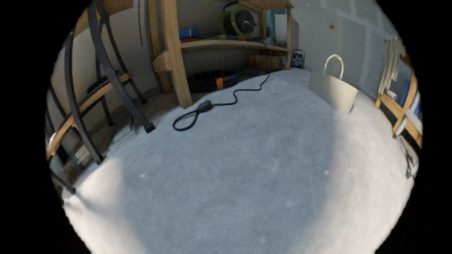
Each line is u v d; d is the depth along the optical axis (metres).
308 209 0.117
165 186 0.167
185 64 0.668
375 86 0.608
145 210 0.117
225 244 0.092
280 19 1.018
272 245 0.083
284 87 0.561
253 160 0.214
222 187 0.172
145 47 0.429
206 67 0.809
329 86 0.369
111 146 0.216
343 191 0.115
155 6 0.234
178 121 0.344
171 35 0.232
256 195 0.156
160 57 0.293
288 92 0.499
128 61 0.387
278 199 0.145
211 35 0.677
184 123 0.332
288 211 0.124
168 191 0.160
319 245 0.056
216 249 0.084
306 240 0.074
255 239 0.096
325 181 0.147
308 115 0.330
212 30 0.654
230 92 0.513
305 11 0.878
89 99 0.119
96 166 0.157
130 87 0.480
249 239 0.097
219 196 0.159
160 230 0.095
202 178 0.187
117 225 0.061
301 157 0.205
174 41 0.252
